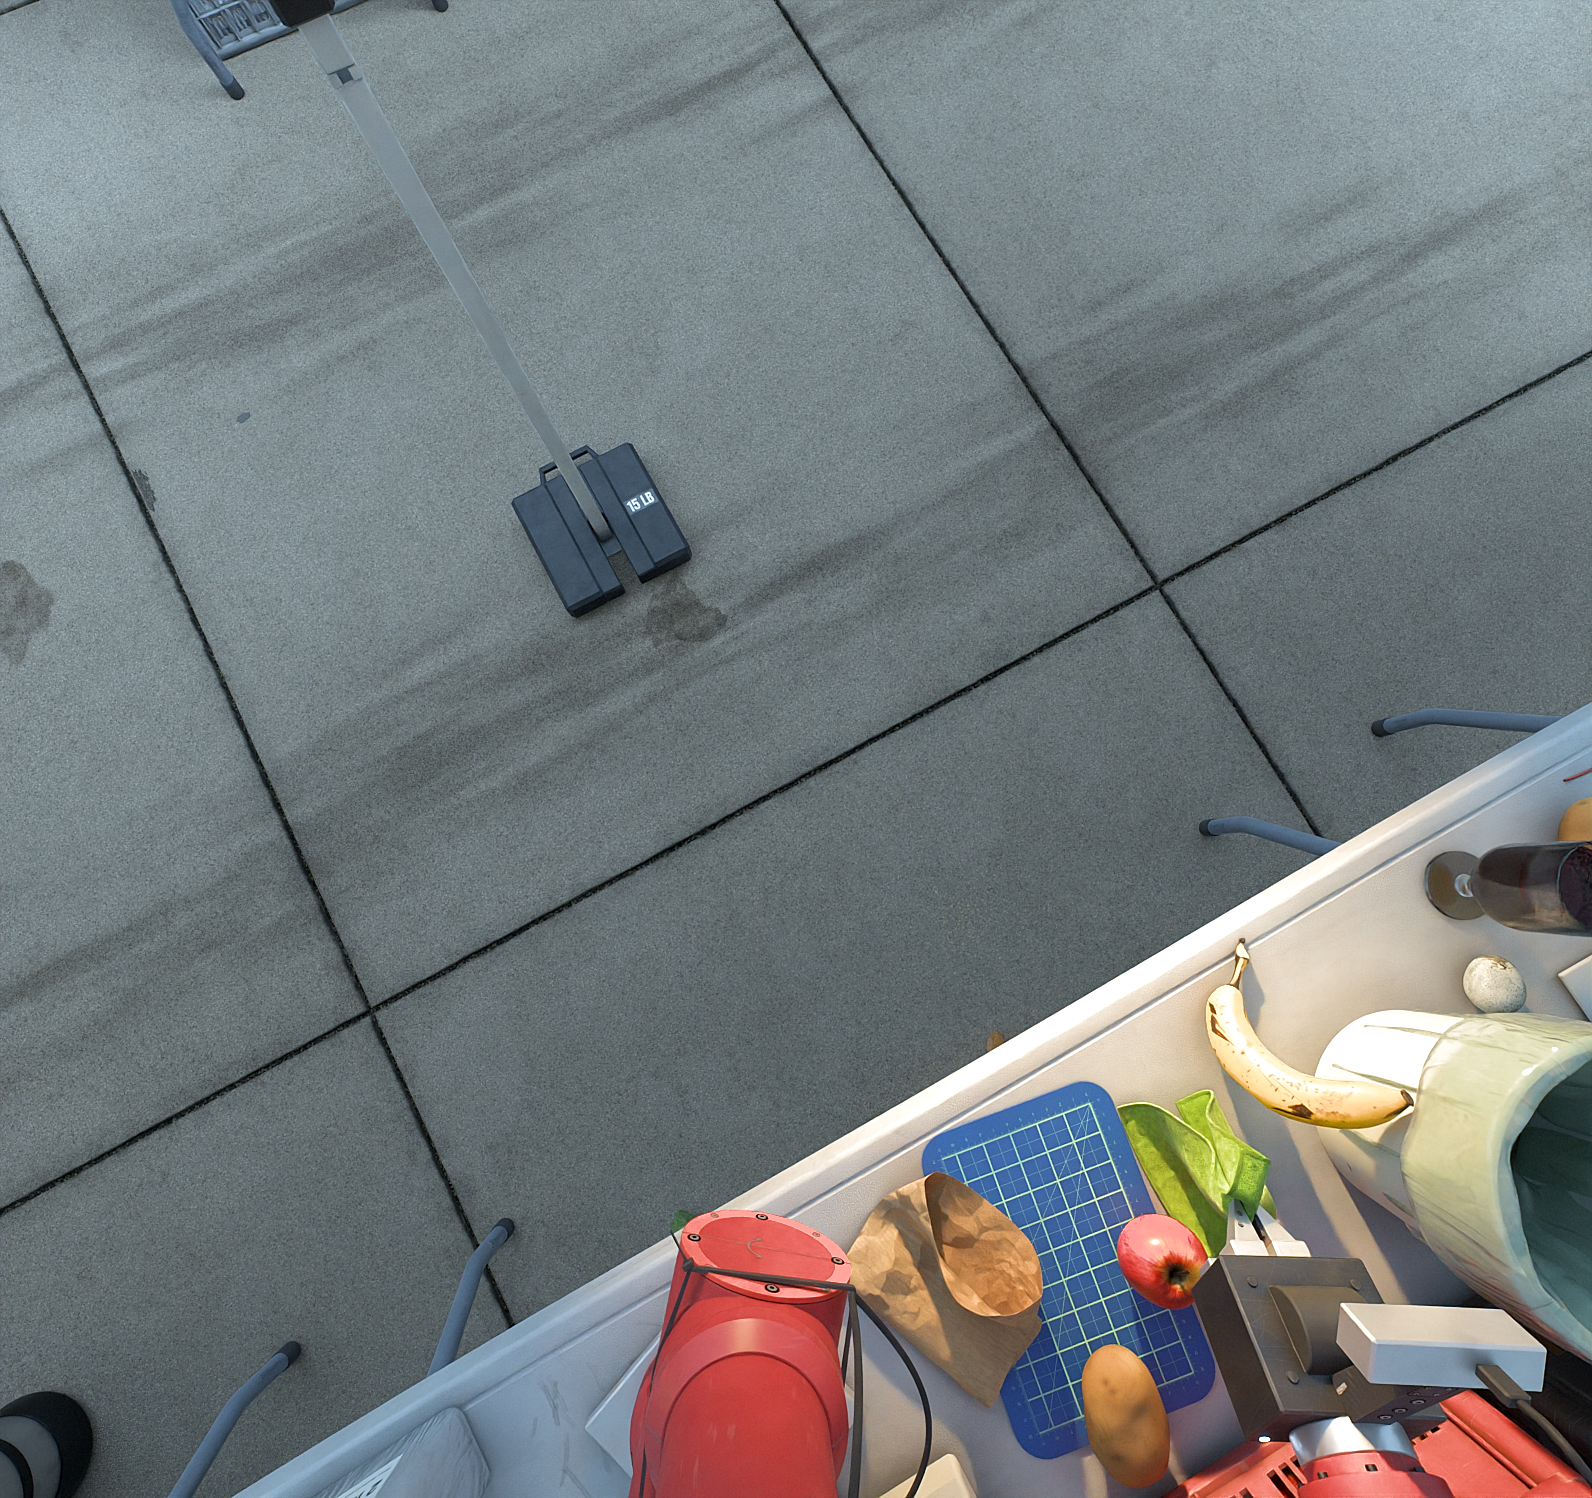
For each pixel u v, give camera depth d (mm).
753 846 1479
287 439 1604
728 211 1684
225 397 1618
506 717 1516
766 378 1623
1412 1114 590
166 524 1576
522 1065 1420
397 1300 1361
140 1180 1391
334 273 1661
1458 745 1508
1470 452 1599
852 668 1530
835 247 1670
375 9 1759
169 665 1532
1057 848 1478
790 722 1514
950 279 1659
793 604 1550
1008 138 1711
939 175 1697
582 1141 1400
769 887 1468
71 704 1520
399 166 731
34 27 1747
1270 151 1706
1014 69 1738
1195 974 727
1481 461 1596
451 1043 1425
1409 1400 444
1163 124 1716
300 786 1496
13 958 1448
